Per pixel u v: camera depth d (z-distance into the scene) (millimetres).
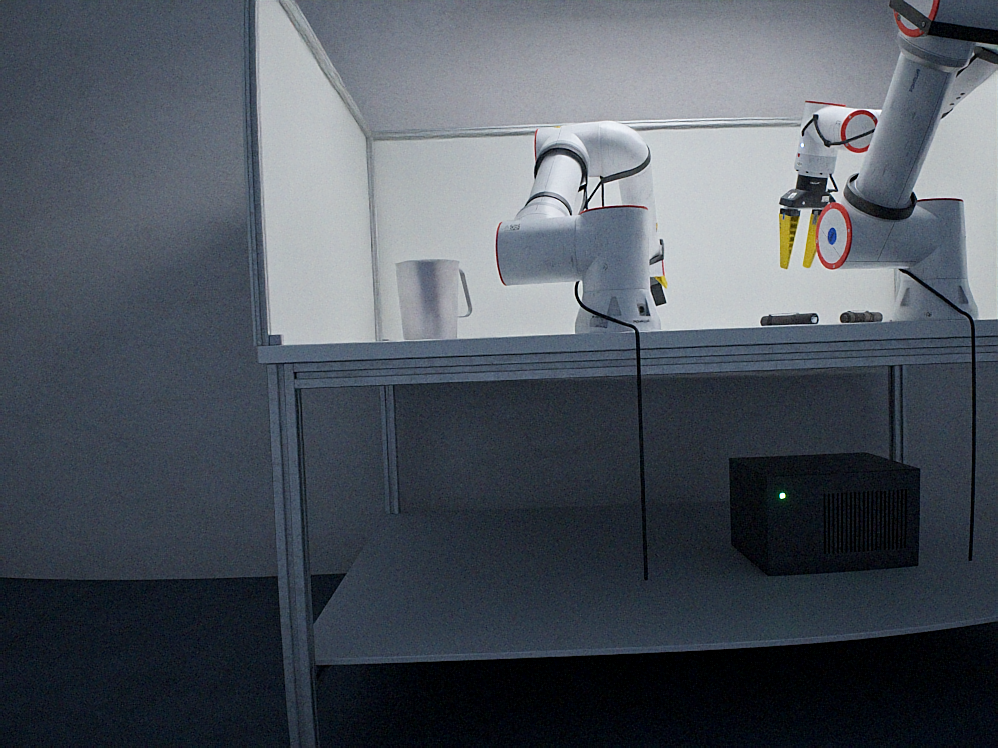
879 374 2616
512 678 1749
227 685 1751
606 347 1247
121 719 1559
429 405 2600
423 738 1489
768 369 1259
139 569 2612
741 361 1260
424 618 1506
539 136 1643
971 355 1259
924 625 1329
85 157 2545
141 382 2583
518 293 2485
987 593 1450
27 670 1789
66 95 2534
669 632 1386
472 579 1742
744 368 1259
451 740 1478
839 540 1675
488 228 2475
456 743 1466
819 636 1327
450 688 1709
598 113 2563
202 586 2525
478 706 1618
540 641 1368
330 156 1884
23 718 1523
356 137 2268
